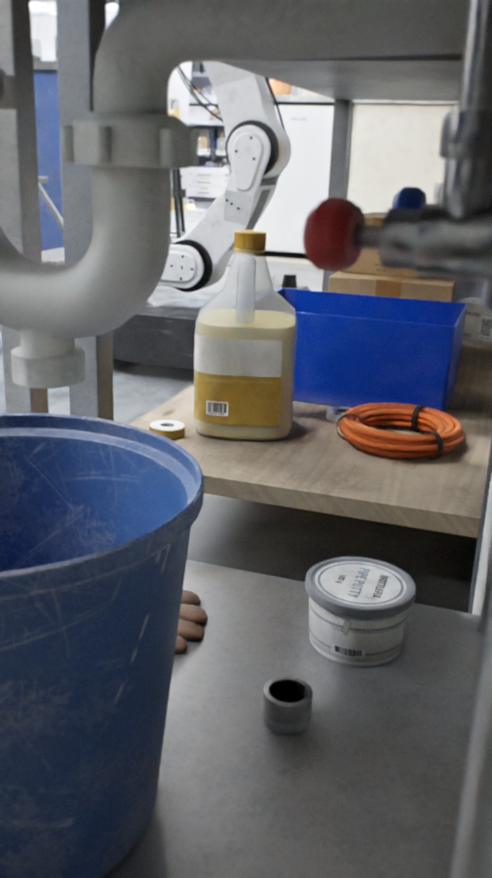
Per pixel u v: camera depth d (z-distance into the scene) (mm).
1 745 446
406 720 699
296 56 355
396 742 672
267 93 2158
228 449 1149
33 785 465
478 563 969
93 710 467
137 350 2195
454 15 320
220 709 705
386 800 611
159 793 610
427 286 1567
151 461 602
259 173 2095
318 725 689
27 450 642
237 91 2089
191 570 938
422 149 4528
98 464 634
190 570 938
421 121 4488
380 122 4556
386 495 1010
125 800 522
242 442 1179
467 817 154
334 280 1610
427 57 1282
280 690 701
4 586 400
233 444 1169
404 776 635
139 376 2230
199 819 587
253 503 1441
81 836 501
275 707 671
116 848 532
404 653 794
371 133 4588
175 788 615
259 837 574
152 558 463
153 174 384
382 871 550
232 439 1190
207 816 590
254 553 1260
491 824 152
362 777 633
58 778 471
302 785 623
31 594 414
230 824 584
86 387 1068
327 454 1143
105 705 473
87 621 439
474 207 263
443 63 1310
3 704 435
